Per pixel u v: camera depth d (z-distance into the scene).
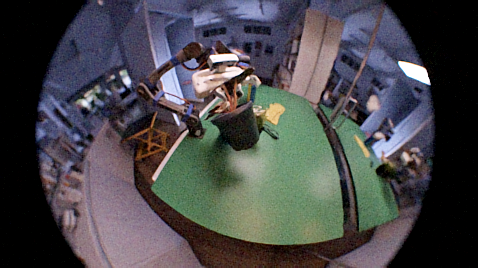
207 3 1.001
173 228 0.653
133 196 0.601
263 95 0.894
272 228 0.224
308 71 0.946
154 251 0.190
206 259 0.445
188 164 0.401
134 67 0.939
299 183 0.339
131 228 0.221
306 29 0.522
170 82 1.340
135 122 1.031
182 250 0.383
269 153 0.453
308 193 0.300
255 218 0.258
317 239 0.145
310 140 0.511
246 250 0.557
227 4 1.154
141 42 0.561
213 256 0.485
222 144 0.486
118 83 3.900
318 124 0.633
